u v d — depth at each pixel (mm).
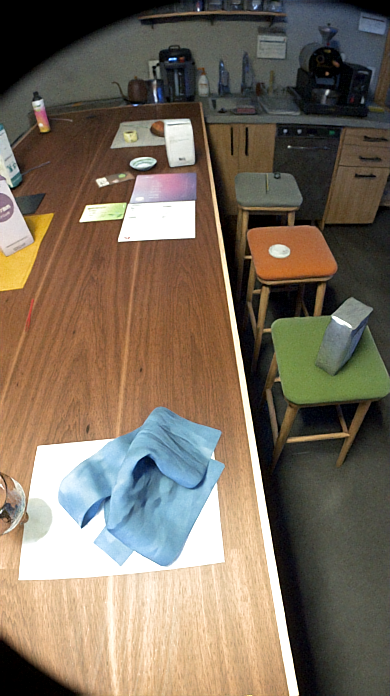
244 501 494
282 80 2168
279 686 356
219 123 1885
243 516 481
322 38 1868
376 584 1218
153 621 392
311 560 1265
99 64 1869
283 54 1997
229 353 660
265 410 1654
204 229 916
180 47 1734
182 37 1839
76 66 1835
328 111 1935
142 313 712
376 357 1028
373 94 2309
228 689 351
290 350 1022
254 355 1664
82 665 349
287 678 361
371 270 2384
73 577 414
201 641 383
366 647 1084
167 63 1708
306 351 1022
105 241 864
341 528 1343
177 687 348
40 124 1359
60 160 1193
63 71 1837
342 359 903
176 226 918
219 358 651
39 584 403
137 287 760
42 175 1111
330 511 1383
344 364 999
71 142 1314
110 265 804
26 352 633
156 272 795
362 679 1016
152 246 858
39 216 935
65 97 1991
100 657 359
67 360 628
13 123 2025
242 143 2006
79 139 1335
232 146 1975
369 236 2658
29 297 726
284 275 1262
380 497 1426
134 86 1828
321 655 1067
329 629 1120
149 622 391
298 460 1510
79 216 938
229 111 1898
